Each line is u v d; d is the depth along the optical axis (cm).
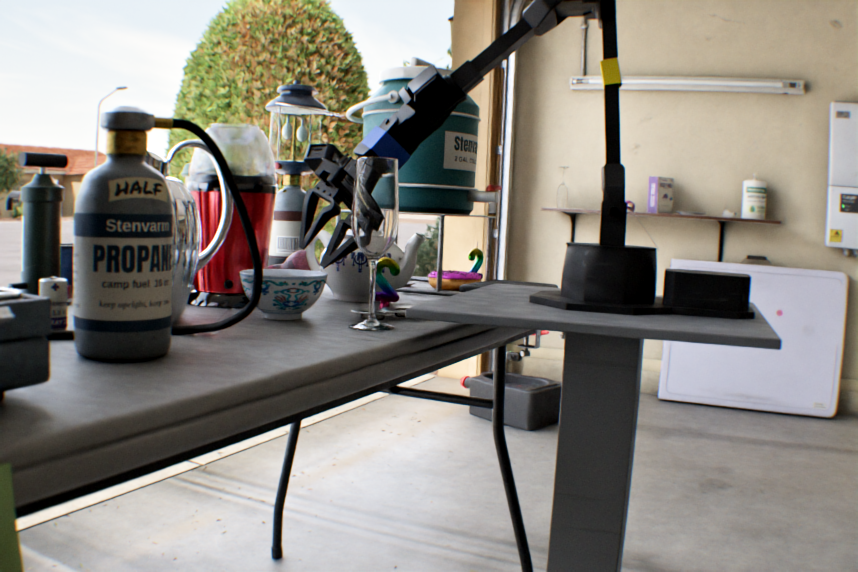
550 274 432.5
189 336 88.2
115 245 69.5
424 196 147.0
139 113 71.2
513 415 333.8
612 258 100.1
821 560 196.1
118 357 70.8
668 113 397.3
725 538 215.0
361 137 549.7
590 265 101.2
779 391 366.5
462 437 316.9
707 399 381.7
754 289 375.5
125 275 70.1
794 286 367.0
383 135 107.8
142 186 70.5
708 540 213.9
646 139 403.6
